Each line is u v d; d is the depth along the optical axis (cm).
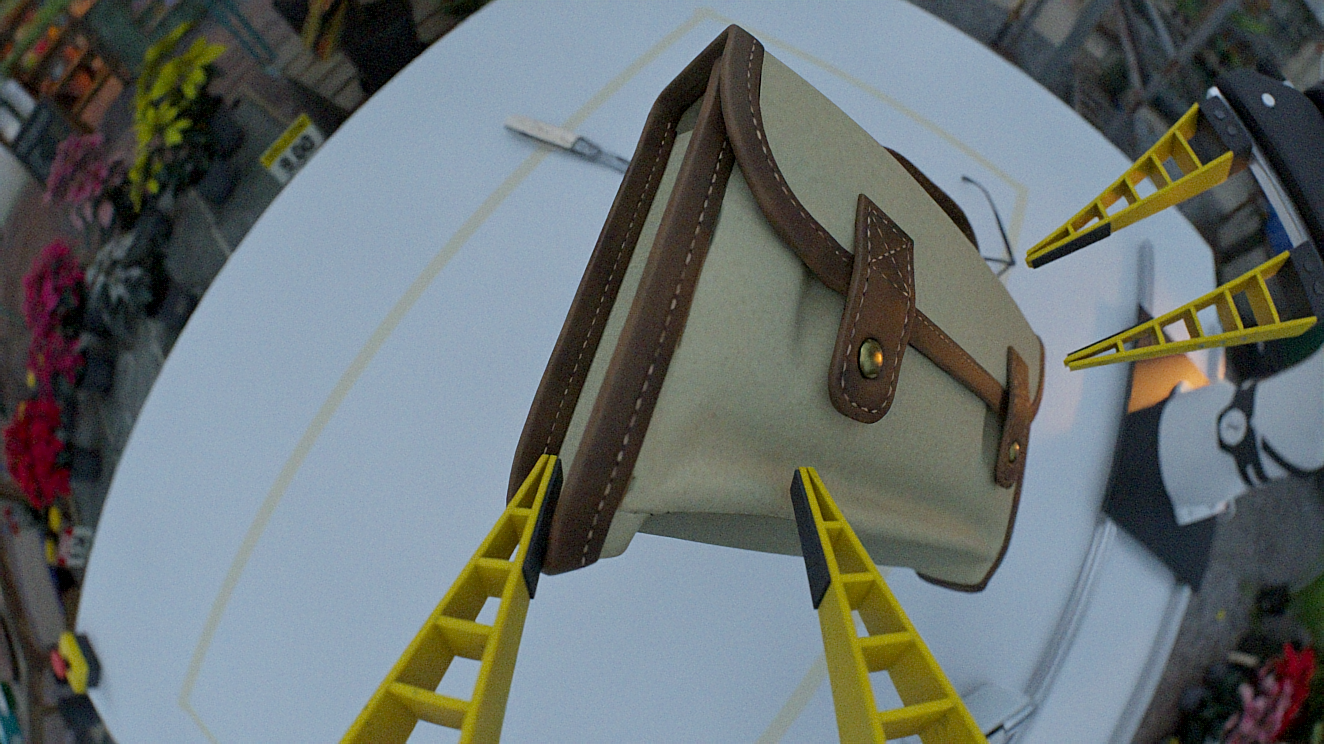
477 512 36.5
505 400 39.5
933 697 6.2
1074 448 39.7
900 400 14.0
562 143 46.5
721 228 11.4
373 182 46.4
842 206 12.6
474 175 46.7
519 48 53.6
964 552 18.4
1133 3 123.6
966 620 34.4
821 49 55.5
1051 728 29.7
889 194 14.1
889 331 12.6
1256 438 23.3
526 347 41.1
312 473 36.4
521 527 10.0
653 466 10.2
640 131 49.1
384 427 38.2
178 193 61.3
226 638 29.6
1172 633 30.1
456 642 7.3
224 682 27.7
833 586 8.4
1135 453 36.9
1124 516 34.7
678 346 10.6
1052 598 34.7
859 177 13.3
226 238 72.3
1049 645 33.0
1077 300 45.3
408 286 42.5
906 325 13.0
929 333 14.3
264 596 31.9
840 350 11.6
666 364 10.3
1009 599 34.9
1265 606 83.1
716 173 11.3
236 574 32.1
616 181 46.8
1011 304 19.6
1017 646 33.3
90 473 50.1
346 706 29.5
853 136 13.5
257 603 31.6
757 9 57.9
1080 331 44.0
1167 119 89.0
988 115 54.1
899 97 53.4
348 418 38.2
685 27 55.6
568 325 14.3
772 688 32.7
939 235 15.7
